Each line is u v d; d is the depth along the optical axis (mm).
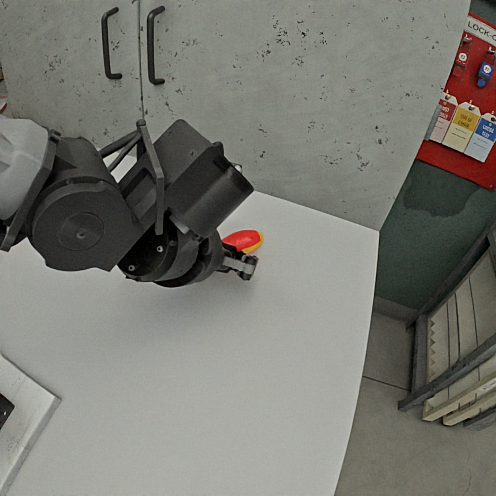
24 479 212
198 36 514
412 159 530
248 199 548
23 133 123
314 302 411
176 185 188
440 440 1002
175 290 402
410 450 981
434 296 1193
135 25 530
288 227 508
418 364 1127
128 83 636
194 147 187
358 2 383
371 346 1308
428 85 430
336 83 493
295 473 262
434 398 963
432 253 1098
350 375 341
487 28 528
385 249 1176
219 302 396
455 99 695
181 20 500
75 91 698
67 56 628
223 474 256
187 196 200
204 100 608
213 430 287
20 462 219
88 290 385
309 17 429
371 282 444
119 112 701
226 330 370
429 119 467
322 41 451
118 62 604
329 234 507
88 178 147
